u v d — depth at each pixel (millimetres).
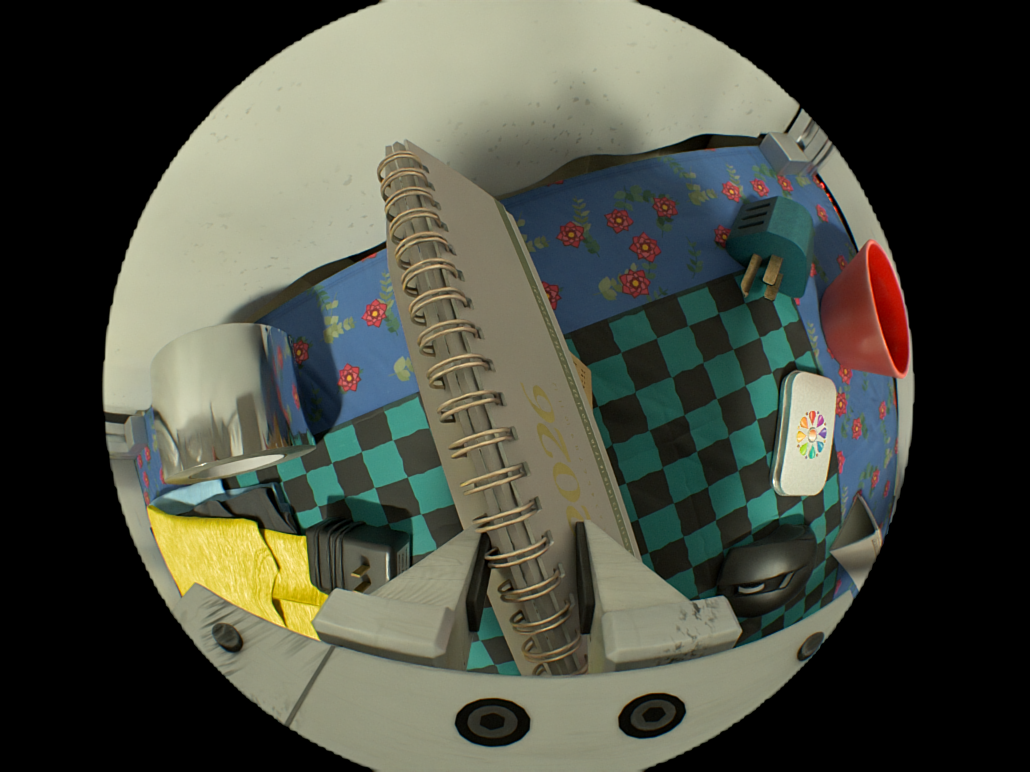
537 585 74
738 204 257
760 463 244
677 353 255
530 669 101
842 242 244
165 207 114
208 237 172
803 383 226
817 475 220
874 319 154
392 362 273
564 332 264
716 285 255
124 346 173
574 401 133
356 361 275
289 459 268
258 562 256
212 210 154
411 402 269
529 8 99
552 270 267
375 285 278
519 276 136
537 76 158
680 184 263
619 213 265
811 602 225
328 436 273
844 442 236
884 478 223
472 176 242
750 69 137
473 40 117
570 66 160
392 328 274
